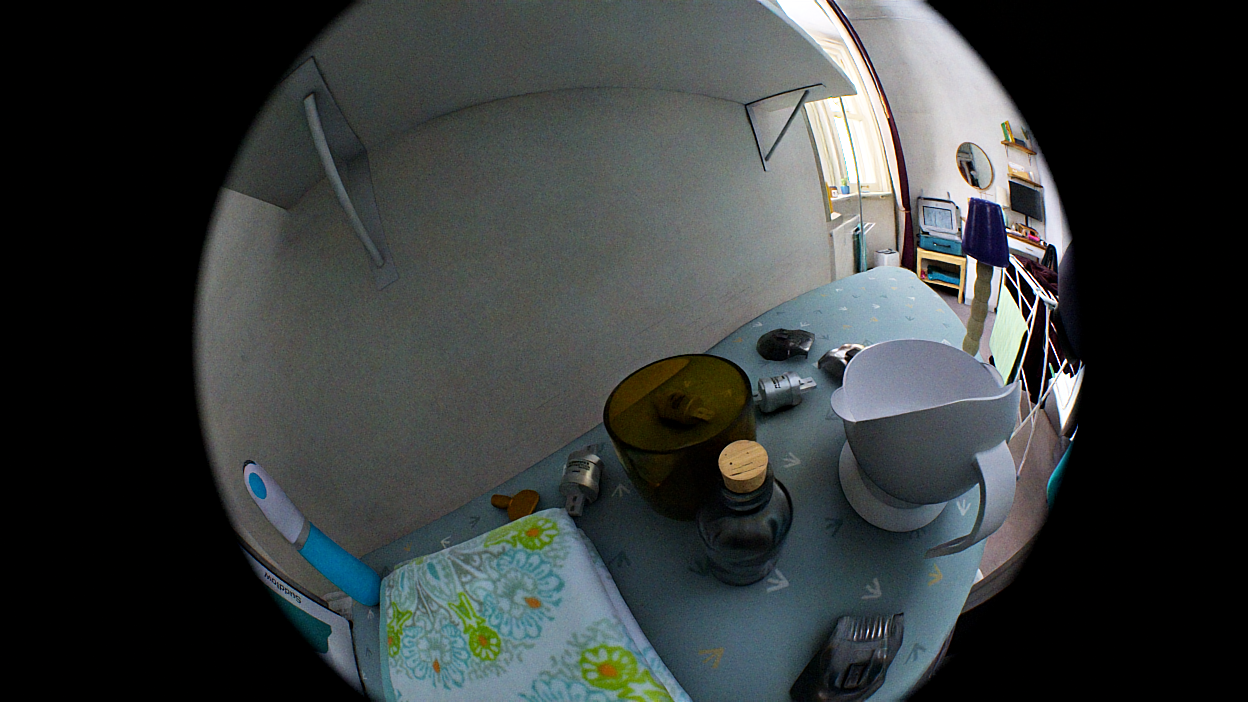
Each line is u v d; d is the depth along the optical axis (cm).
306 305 10.9
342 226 11.9
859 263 158.2
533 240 22.3
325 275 11.8
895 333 22.7
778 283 45.7
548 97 18.6
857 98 125.3
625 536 15.3
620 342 29.8
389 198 14.0
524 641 6.7
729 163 33.1
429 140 14.3
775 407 19.9
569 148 21.6
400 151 13.1
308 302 11.0
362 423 15.8
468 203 18.3
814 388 19.8
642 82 21.5
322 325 12.4
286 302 9.1
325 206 10.0
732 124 31.9
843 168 154.0
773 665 5.2
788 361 26.1
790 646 5.9
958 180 92.4
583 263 25.5
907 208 146.9
